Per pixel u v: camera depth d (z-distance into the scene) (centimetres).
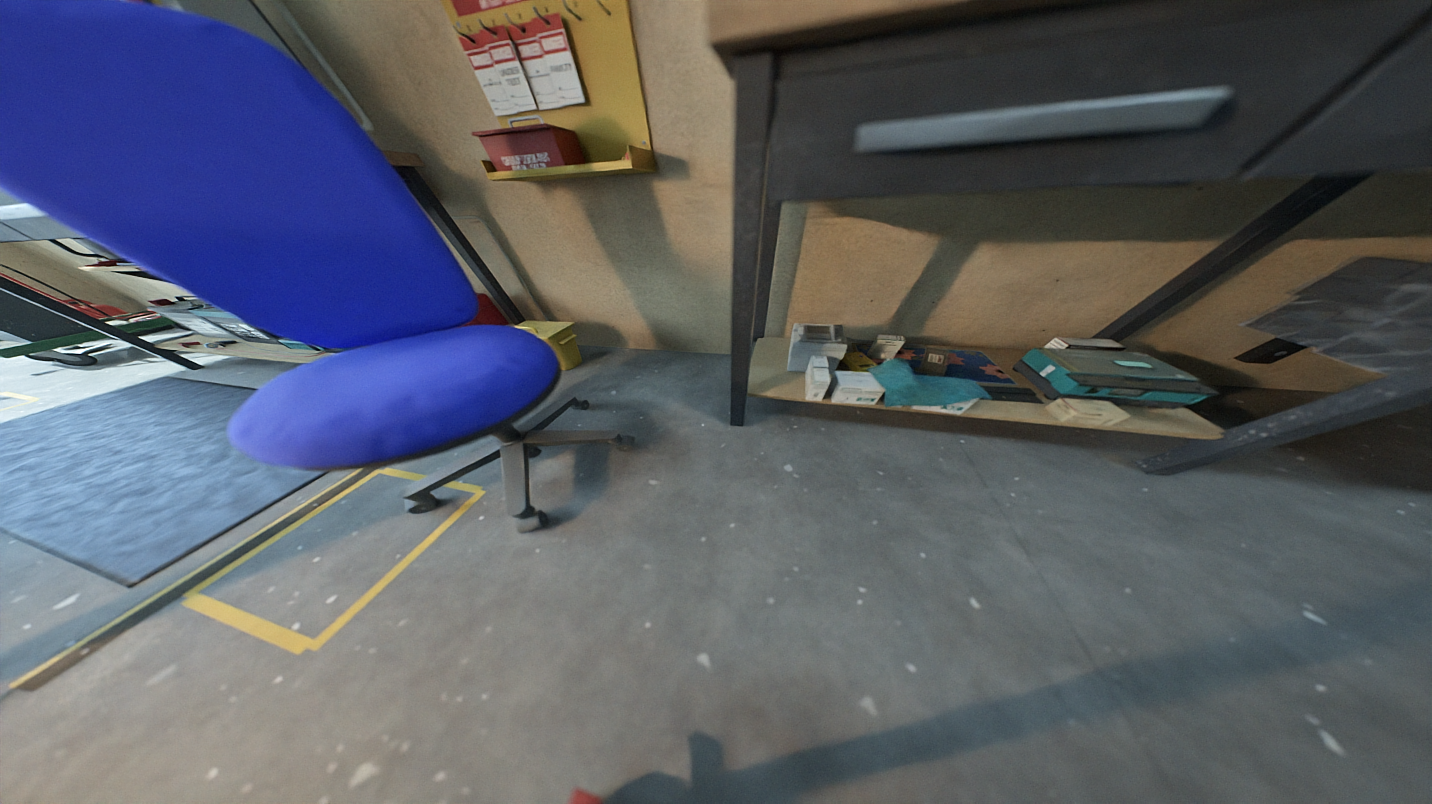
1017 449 78.6
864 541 60.0
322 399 39.0
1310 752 35.9
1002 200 70.5
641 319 127.4
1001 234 76.1
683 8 56.7
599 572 57.4
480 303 122.3
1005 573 53.9
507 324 136.5
